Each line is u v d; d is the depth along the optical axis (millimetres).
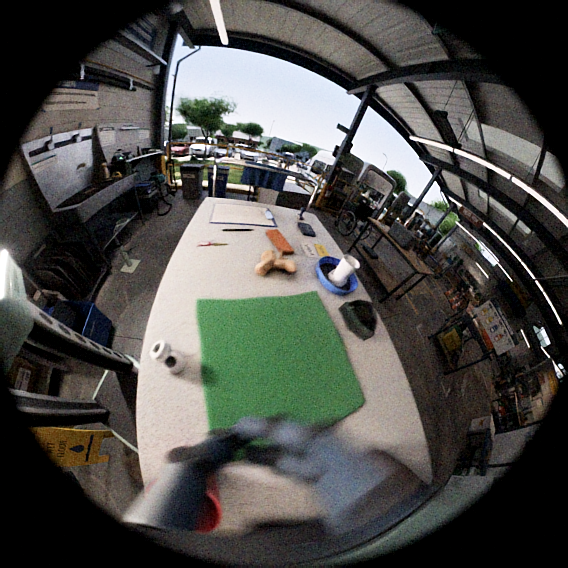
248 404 207
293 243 612
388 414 232
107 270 882
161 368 195
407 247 1636
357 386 277
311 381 269
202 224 525
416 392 1032
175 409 157
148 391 155
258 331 317
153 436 104
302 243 630
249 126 26432
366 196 5057
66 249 447
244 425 61
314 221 864
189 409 167
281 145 34153
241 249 490
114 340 643
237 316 325
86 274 655
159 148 1678
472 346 2115
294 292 433
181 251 402
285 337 326
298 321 366
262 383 243
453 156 1946
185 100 3689
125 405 326
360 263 2519
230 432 58
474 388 1085
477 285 4377
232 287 379
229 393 211
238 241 515
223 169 2107
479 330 964
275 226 662
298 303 403
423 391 1045
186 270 364
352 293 511
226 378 228
